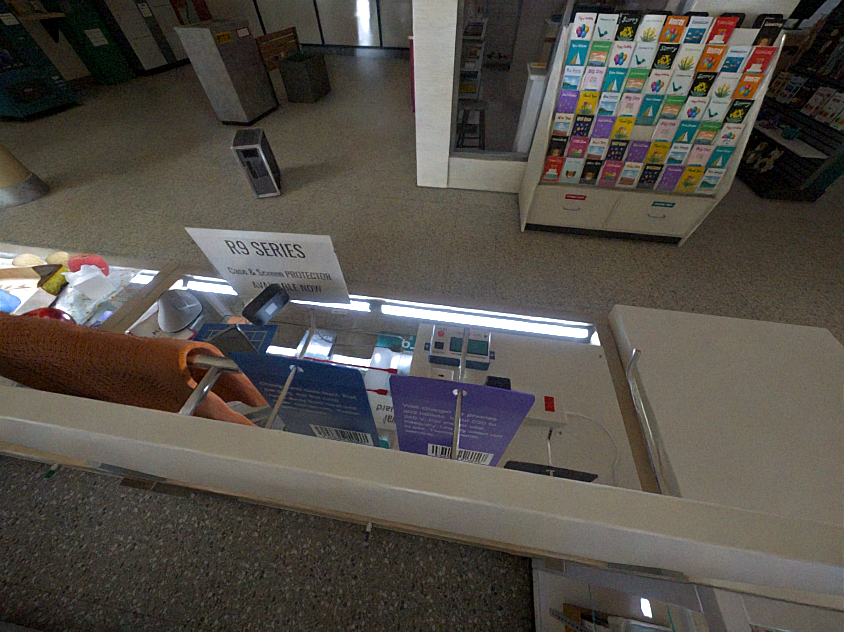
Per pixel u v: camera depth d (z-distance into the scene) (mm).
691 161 2046
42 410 146
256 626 1014
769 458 467
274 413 169
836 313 1965
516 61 6938
